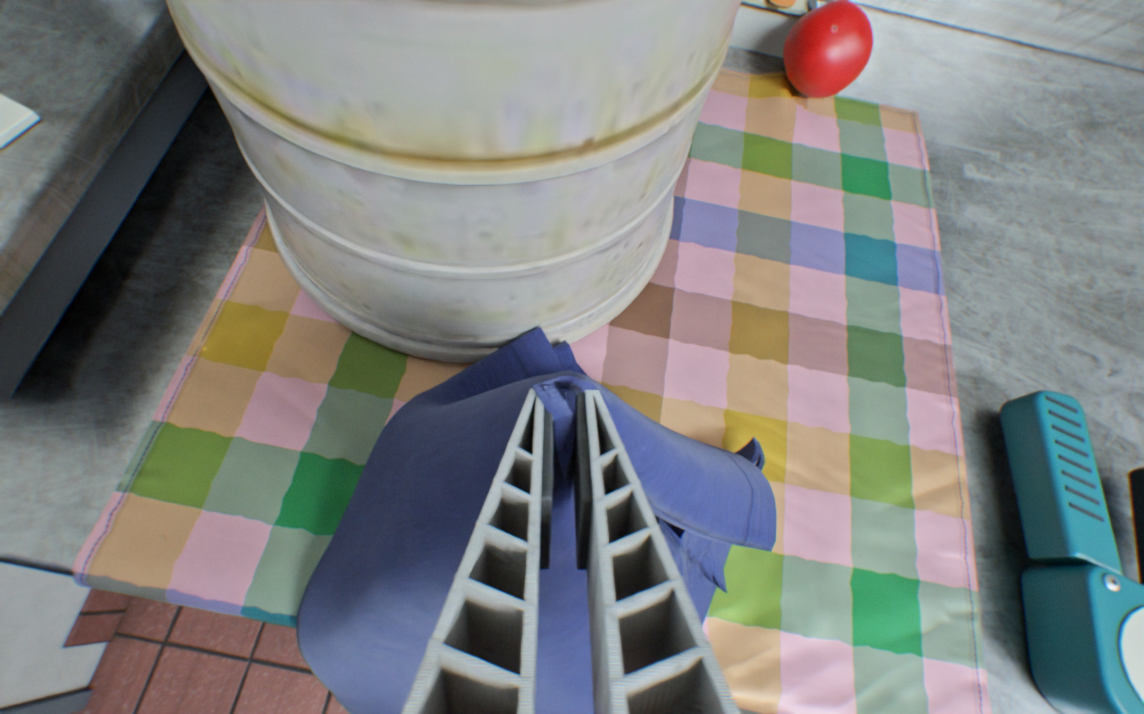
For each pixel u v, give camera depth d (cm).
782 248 37.9
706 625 27.9
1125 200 43.7
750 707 26.7
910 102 45.4
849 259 38.1
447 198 20.2
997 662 28.9
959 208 41.4
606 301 31.9
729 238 37.7
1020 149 44.7
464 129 17.5
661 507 17.1
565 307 29.7
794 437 32.5
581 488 9.4
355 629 21.2
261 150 21.7
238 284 32.3
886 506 31.4
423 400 26.6
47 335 28.5
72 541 26.3
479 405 16.7
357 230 23.1
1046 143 45.3
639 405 32.2
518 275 25.3
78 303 30.9
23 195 25.2
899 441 33.1
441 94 16.3
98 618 93.0
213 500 27.6
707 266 36.6
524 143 18.4
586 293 29.6
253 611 26.0
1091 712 26.3
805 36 39.0
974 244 40.1
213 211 34.2
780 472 31.5
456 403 20.0
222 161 35.7
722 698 6.2
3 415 28.2
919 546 30.7
